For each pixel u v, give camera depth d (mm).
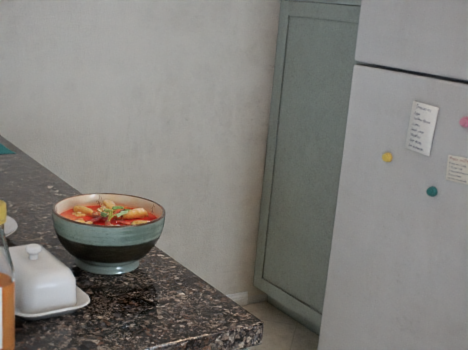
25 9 2371
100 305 1037
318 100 2784
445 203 2079
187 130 2851
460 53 1997
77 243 1109
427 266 2152
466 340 2043
